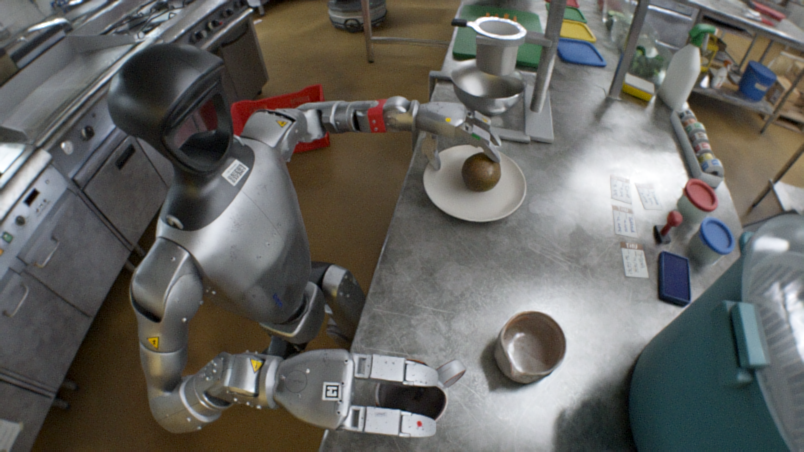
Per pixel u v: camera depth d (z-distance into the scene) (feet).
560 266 1.986
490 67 2.453
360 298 3.002
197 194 1.329
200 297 1.358
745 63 10.100
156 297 1.184
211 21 5.699
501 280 1.956
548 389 1.585
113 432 3.830
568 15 4.193
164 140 0.996
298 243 1.909
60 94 4.010
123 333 4.785
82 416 3.910
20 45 8.011
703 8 5.652
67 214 3.769
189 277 1.278
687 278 1.834
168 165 5.672
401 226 2.197
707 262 1.922
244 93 7.402
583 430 1.444
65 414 3.891
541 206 2.248
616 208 2.212
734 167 6.526
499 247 2.082
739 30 7.474
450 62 3.335
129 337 4.749
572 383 1.589
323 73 8.829
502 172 2.398
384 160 6.772
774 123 7.616
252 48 7.236
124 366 4.455
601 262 1.984
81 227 4.035
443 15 10.911
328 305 2.815
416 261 2.051
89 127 3.913
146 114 0.908
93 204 4.512
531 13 4.067
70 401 4.026
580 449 1.391
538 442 1.437
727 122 7.583
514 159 2.505
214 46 6.047
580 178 2.384
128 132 0.994
